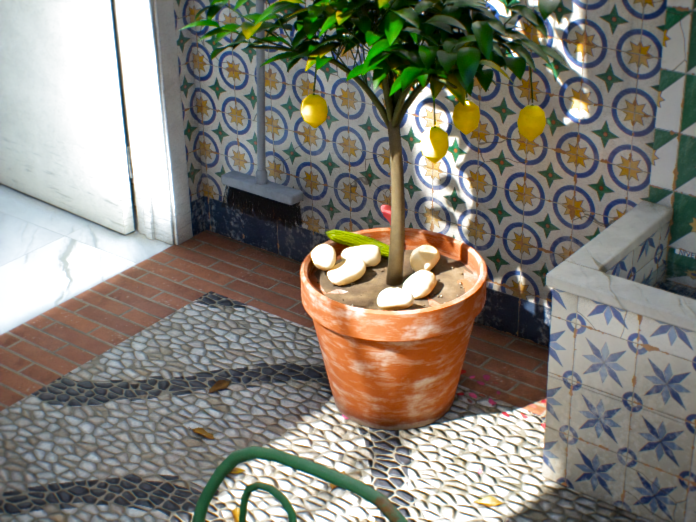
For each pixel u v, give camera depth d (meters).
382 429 3.068
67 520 2.786
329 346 2.996
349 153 3.569
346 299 2.979
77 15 3.783
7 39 4.067
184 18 3.739
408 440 3.026
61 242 4.010
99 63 3.796
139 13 3.673
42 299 3.681
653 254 2.918
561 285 2.639
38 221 4.150
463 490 2.852
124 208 3.994
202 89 3.838
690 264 2.958
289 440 3.035
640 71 2.922
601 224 3.143
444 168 3.380
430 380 2.986
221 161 3.905
